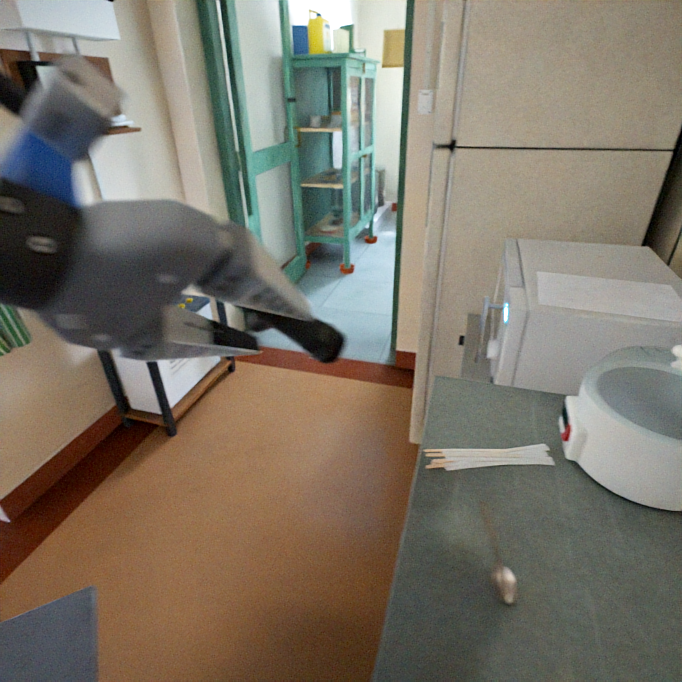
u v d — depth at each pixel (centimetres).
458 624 42.5
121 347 24.5
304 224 363.6
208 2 192.1
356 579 134.0
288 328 27.9
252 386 223.2
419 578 46.6
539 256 102.8
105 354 177.9
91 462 178.6
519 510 53.9
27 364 153.2
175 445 186.5
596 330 76.4
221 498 161.7
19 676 38.8
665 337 73.6
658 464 49.1
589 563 47.8
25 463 157.4
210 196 222.9
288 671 113.0
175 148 211.7
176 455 181.3
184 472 173.1
